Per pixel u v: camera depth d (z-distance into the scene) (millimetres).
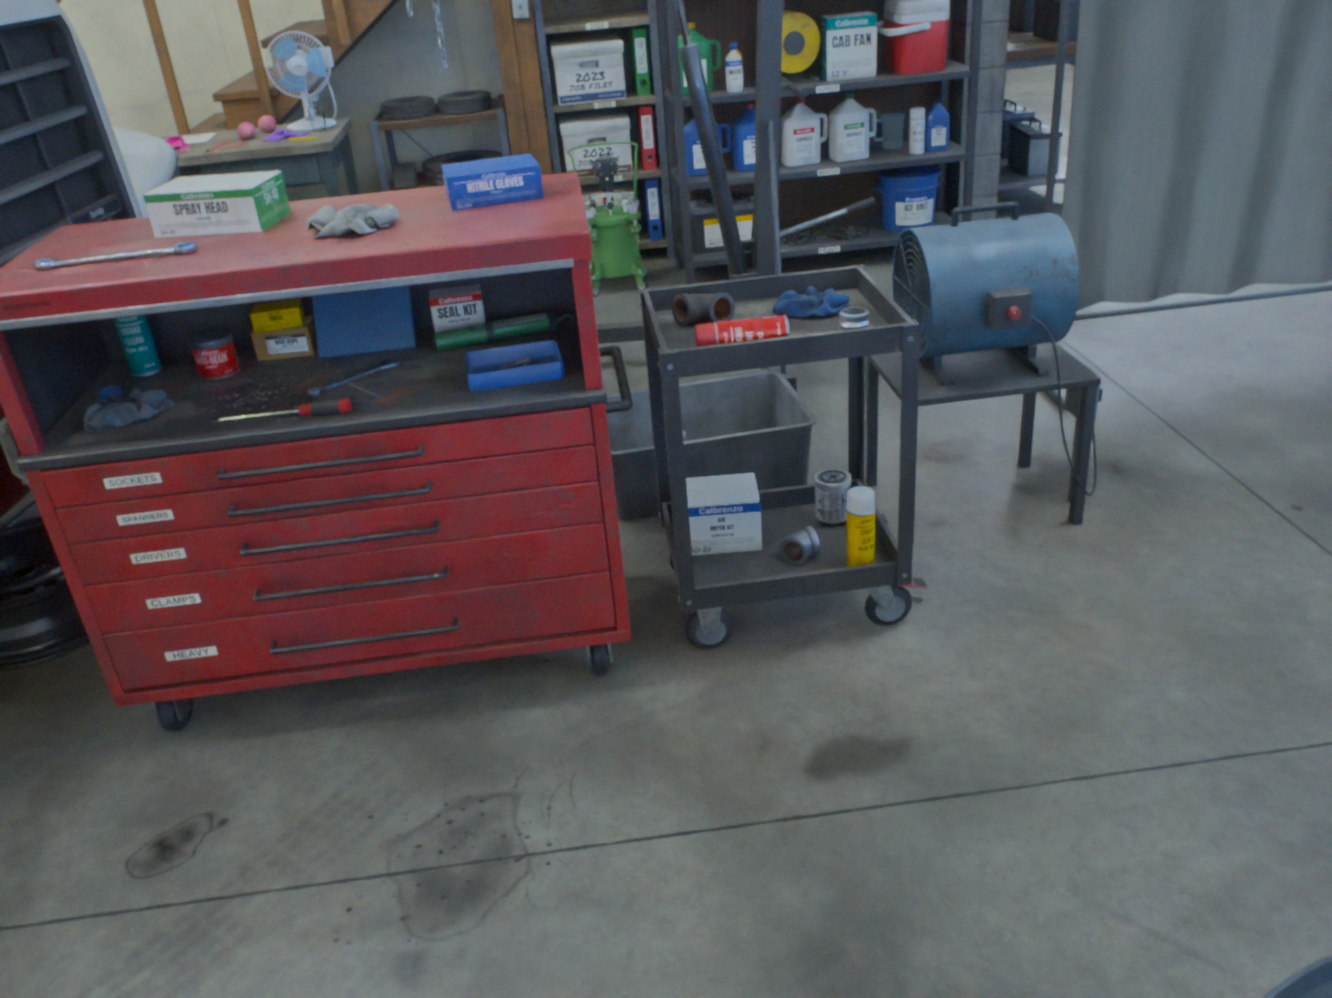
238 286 2088
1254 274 3937
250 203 2286
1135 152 3672
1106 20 3445
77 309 2076
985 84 5279
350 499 2271
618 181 5779
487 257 2112
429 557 2397
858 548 2672
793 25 4893
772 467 3331
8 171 2693
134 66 5856
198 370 2512
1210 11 3475
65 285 2067
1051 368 2984
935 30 4890
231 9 5781
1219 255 3842
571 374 2361
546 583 2457
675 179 5224
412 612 2456
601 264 5219
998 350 3125
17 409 2167
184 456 2233
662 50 5119
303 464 2230
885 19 5091
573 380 2331
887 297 2509
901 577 2633
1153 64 3536
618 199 5563
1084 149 3607
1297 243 3867
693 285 2702
